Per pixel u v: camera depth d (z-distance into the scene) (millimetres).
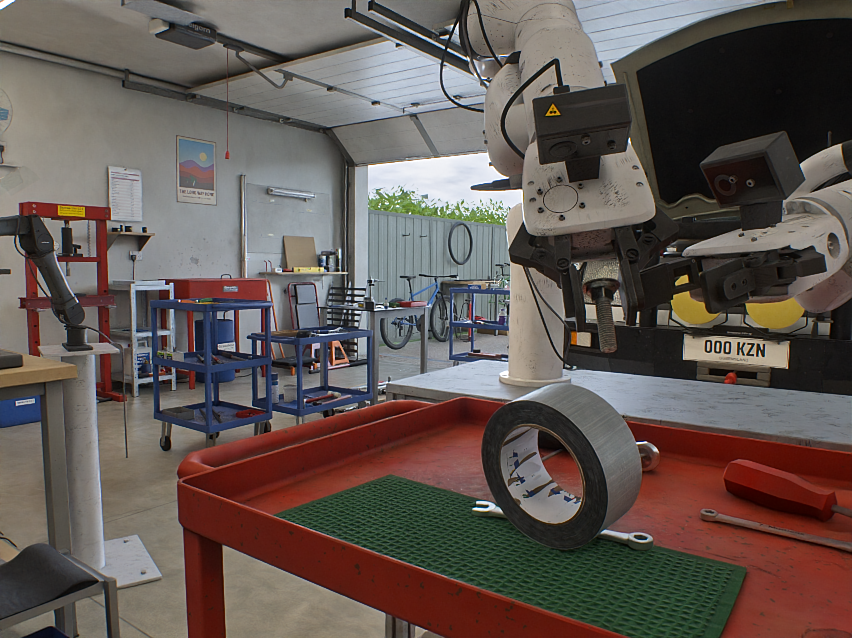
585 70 552
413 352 8000
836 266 502
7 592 1442
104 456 3512
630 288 449
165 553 2343
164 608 1960
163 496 2926
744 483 592
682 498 607
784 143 490
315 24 4235
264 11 4009
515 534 516
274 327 6828
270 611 1963
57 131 4876
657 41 3015
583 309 450
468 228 9992
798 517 557
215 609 547
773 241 473
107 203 5251
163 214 5680
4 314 4651
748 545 501
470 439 814
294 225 6970
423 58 4598
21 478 3110
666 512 571
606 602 409
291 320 7021
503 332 10112
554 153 467
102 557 2186
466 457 736
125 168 5342
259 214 6568
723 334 2376
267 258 6692
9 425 4089
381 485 629
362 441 735
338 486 634
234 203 6305
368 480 653
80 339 2099
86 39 4469
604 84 573
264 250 6652
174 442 3825
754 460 690
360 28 4308
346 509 565
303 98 5739
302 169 7012
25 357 1844
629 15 3725
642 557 474
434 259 9457
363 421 834
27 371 1618
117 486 3041
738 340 2345
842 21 2620
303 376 6183
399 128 6558
